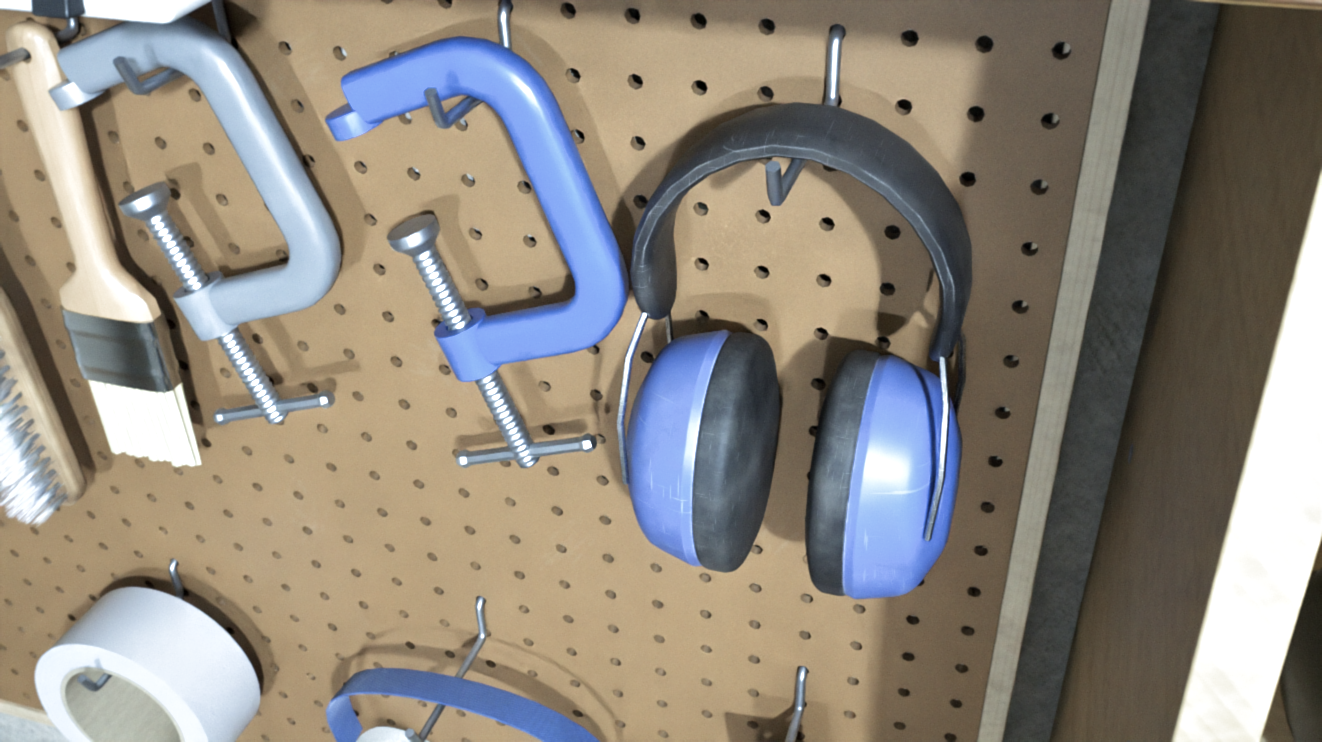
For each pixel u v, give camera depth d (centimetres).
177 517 70.2
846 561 44.2
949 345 40.8
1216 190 35.0
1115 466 50.9
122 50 47.4
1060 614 57.8
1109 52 40.3
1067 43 40.8
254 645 75.1
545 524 61.3
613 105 47.2
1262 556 26.0
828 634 59.6
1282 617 26.4
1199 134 40.8
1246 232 29.2
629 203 49.4
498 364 51.0
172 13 32.3
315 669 74.5
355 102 45.7
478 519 62.6
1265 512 25.6
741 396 44.4
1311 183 23.2
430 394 58.7
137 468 68.8
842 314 49.3
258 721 79.8
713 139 40.6
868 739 63.0
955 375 49.3
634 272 42.9
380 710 74.9
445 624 68.5
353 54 49.4
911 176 39.0
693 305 51.2
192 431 60.3
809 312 49.7
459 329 50.4
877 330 49.2
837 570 44.7
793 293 49.4
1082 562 55.7
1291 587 26.1
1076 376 50.5
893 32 42.4
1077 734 49.2
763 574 58.7
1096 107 41.4
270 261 57.0
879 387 43.4
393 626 69.8
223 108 47.4
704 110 46.1
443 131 50.2
